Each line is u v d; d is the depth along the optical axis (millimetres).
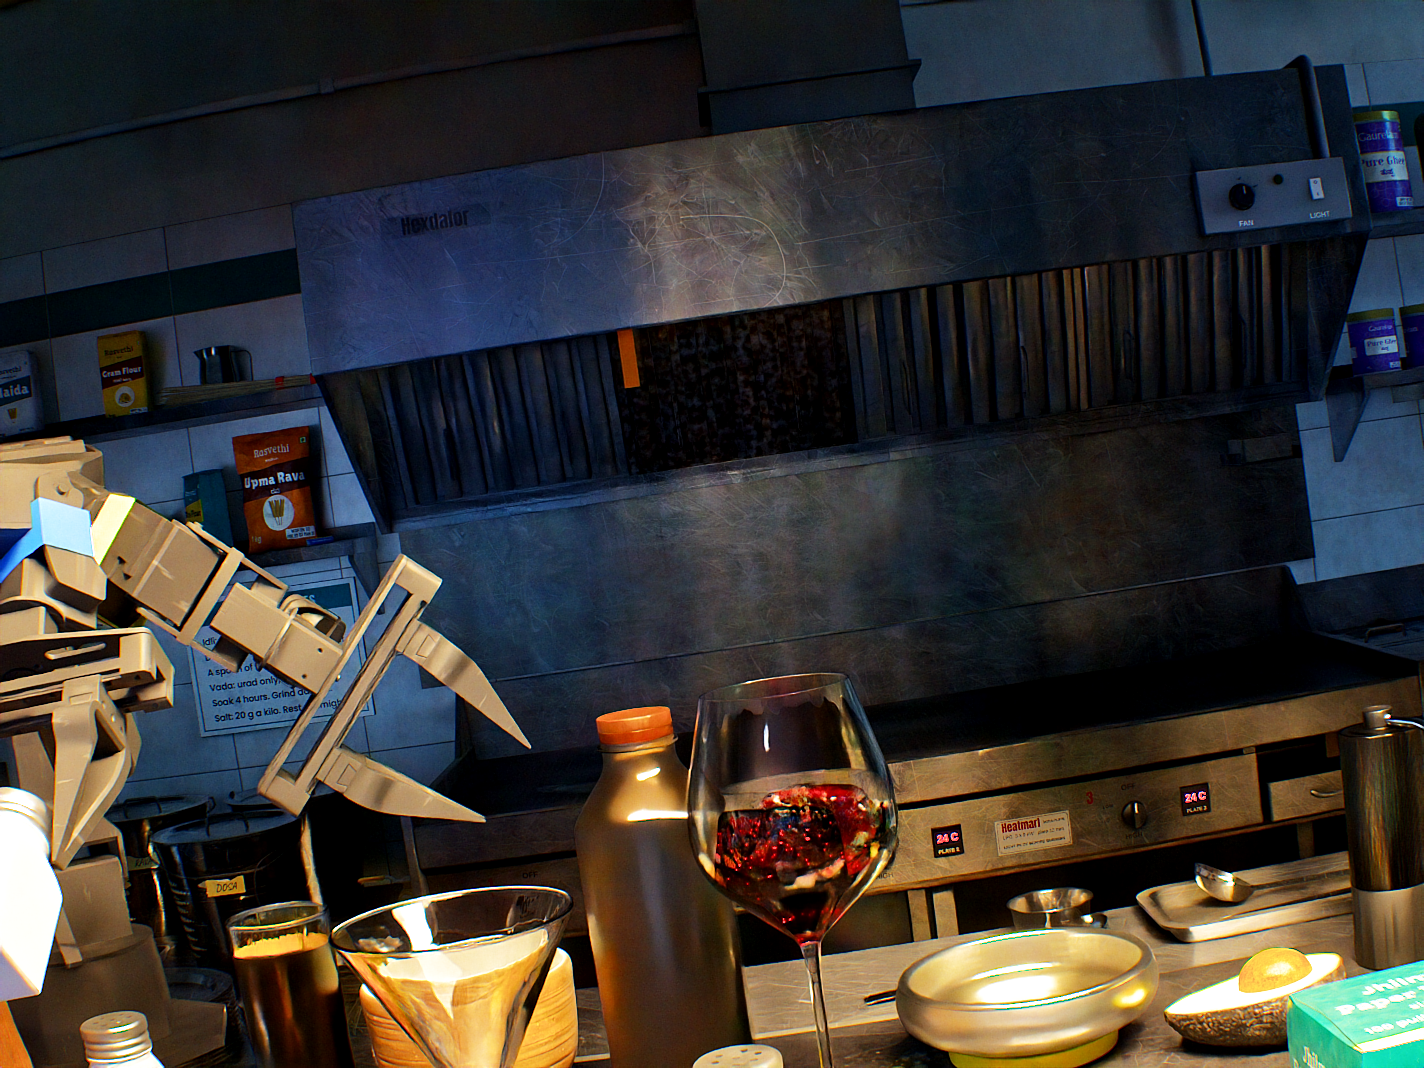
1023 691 3623
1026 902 1784
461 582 3789
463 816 956
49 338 3791
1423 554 3813
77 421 3778
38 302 3789
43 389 3794
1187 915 1736
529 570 3789
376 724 3815
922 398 3601
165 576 912
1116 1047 976
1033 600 3794
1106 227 3149
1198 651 3760
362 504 3803
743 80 3448
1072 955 1048
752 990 1723
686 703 3759
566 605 3791
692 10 3783
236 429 3798
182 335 3792
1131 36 3787
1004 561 3792
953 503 3788
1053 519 3790
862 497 3788
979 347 3559
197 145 3787
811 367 3580
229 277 3789
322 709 3795
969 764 2979
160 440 3798
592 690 3758
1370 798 1013
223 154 3787
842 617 3794
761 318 3504
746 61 3447
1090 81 3789
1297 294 3545
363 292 3147
